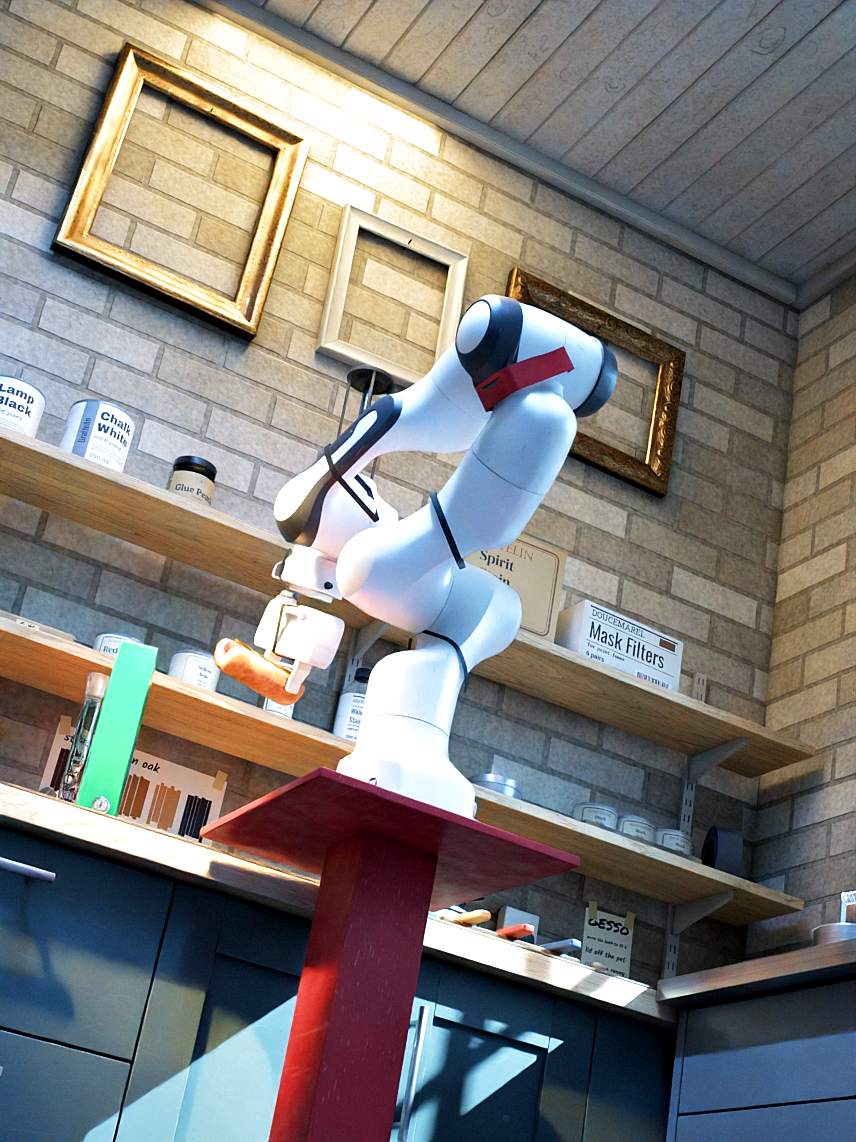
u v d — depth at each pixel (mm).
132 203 3139
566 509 3394
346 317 3287
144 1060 2038
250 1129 2081
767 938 3204
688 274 3768
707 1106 2237
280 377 3171
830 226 3684
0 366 2908
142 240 3124
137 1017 2051
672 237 3747
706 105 3425
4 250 2983
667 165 3602
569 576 3344
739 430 3690
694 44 3286
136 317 3066
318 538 2315
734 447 3666
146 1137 2011
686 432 3614
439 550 2096
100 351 3009
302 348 3216
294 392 3176
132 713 2191
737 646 3492
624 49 3328
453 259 3436
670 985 2336
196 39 3329
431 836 1949
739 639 3500
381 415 2241
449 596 2132
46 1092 1973
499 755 3135
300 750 2789
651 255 3732
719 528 3571
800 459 3681
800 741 3216
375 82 3475
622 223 3721
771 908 3111
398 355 3318
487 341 2056
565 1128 2275
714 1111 2227
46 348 2961
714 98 3404
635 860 2999
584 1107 2299
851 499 3460
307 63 3443
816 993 2124
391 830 1955
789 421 3771
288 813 1964
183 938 2109
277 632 2448
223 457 3059
